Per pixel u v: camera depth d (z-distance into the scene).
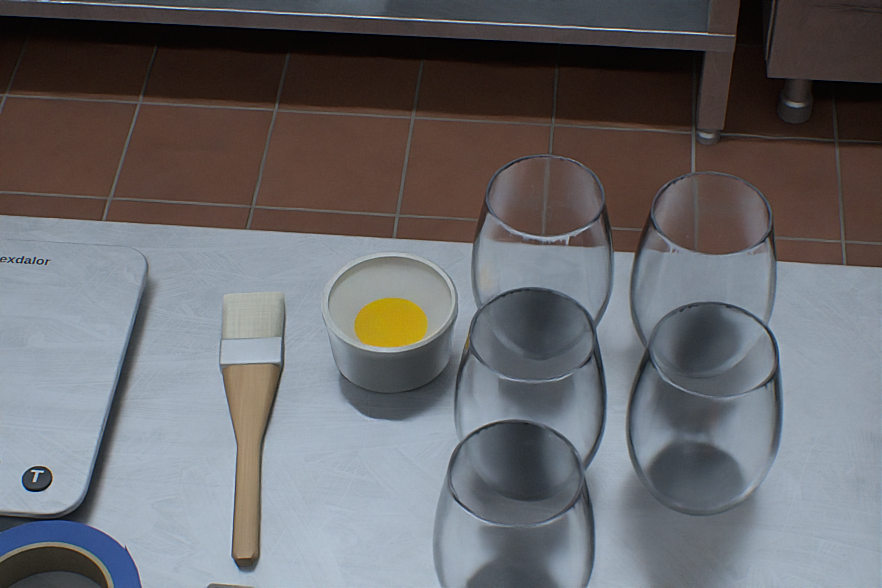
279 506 1.114
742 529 1.096
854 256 2.488
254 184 2.606
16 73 2.778
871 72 2.488
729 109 2.690
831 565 1.078
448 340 1.163
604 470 1.127
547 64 2.765
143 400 1.172
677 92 2.717
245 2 2.559
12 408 1.147
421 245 1.258
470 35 2.536
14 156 2.656
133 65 2.784
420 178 2.607
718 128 2.613
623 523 1.101
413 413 1.160
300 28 2.558
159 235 1.270
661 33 2.500
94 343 1.181
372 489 1.121
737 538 1.092
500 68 2.762
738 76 2.738
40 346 1.180
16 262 1.230
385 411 1.162
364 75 2.758
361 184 2.602
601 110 2.694
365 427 1.154
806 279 1.230
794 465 1.127
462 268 1.243
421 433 1.149
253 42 2.814
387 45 2.803
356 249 1.257
